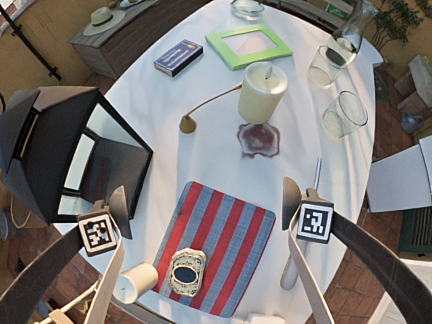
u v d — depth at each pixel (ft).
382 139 3.846
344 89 1.283
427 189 1.559
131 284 0.668
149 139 1.135
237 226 0.998
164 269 0.929
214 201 1.033
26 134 0.494
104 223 0.274
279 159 1.108
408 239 2.684
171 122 1.165
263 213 1.017
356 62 1.412
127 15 2.838
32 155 0.350
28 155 0.342
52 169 0.384
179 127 1.139
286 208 0.342
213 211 1.019
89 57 3.252
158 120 1.169
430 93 2.427
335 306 2.767
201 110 1.188
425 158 1.564
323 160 1.110
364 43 3.076
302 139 1.145
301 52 1.377
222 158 1.106
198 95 1.219
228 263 0.944
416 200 1.834
